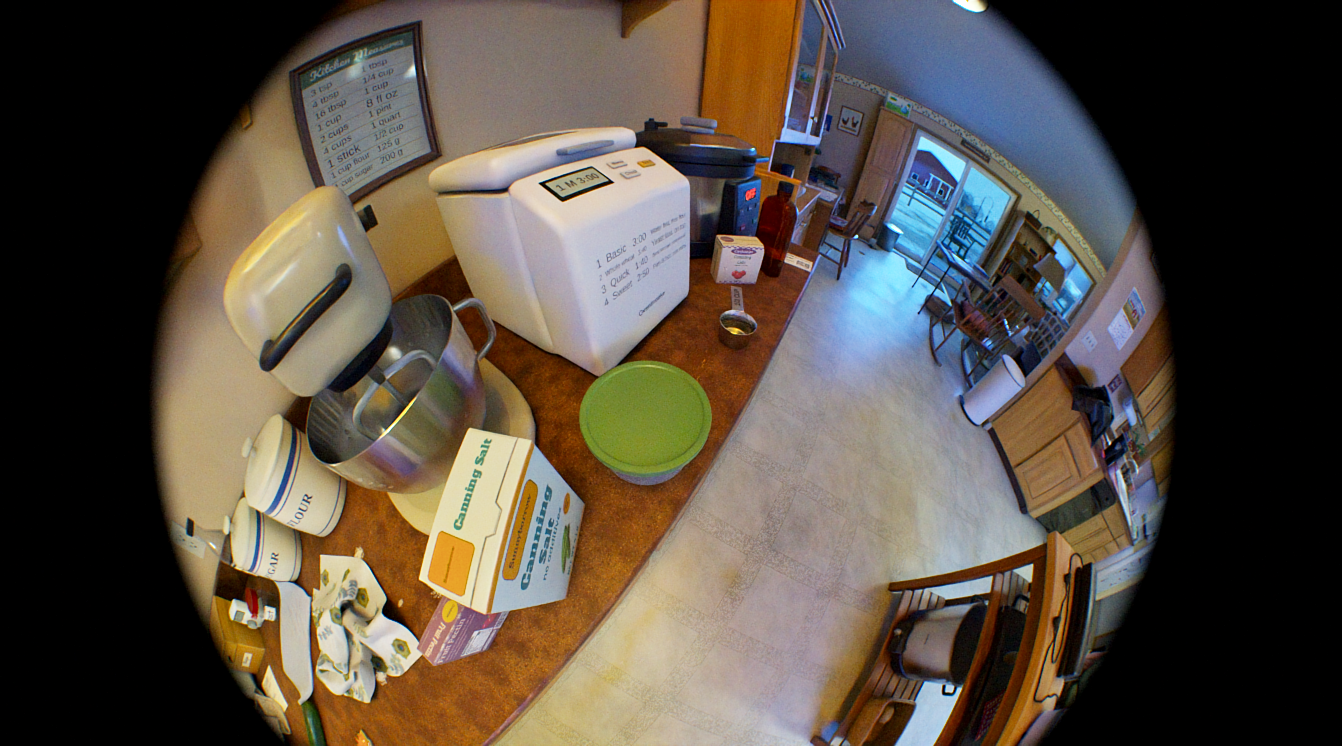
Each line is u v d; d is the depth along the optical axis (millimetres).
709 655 825
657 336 464
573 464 336
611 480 327
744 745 554
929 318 2220
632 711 671
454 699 148
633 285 348
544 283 298
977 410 1387
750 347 459
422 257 405
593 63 382
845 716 568
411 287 404
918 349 1890
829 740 499
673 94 638
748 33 422
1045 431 816
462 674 172
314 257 68
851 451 1348
